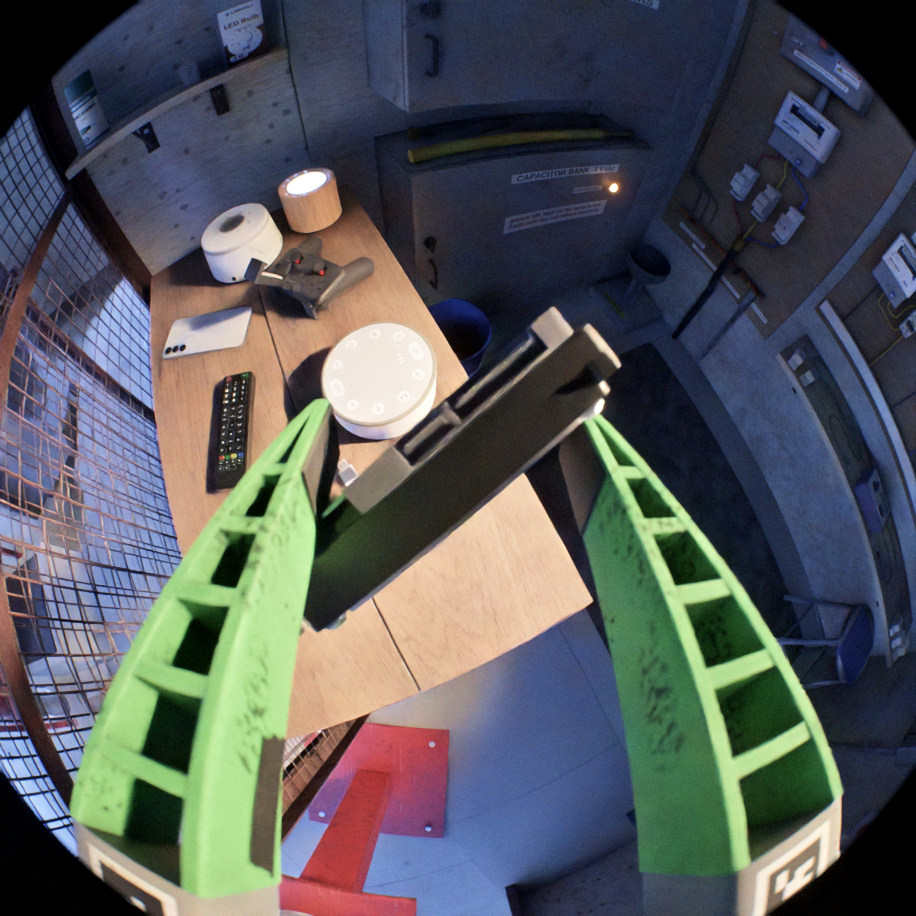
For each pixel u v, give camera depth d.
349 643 0.419
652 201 1.195
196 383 0.520
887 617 0.601
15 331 0.214
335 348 0.479
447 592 0.443
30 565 0.797
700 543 0.065
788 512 1.245
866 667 0.770
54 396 1.083
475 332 1.291
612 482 0.079
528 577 0.451
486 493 0.087
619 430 1.365
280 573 0.066
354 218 0.637
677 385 1.440
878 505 0.661
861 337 0.675
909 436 0.582
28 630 0.709
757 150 0.679
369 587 0.090
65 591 0.893
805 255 0.749
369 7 0.319
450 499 0.088
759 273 0.959
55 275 1.213
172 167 0.461
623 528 0.073
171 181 0.486
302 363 0.533
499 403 0.082
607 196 0.819
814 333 0.871
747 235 0.922
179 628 0.051
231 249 0.513
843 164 0.424
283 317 0.559
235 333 0.540
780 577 1.192
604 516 0.082
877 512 0.656
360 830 0.603
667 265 1.294
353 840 0.553
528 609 0.439
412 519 0.088
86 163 0.260
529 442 0.086
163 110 0.284
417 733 1.018
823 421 0.797
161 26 0.159
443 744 1.008
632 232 1.347
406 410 0.449
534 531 0.469
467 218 0.736
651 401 1.410
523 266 0.967
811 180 0.572
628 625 0.067
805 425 1.047
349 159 0.670
